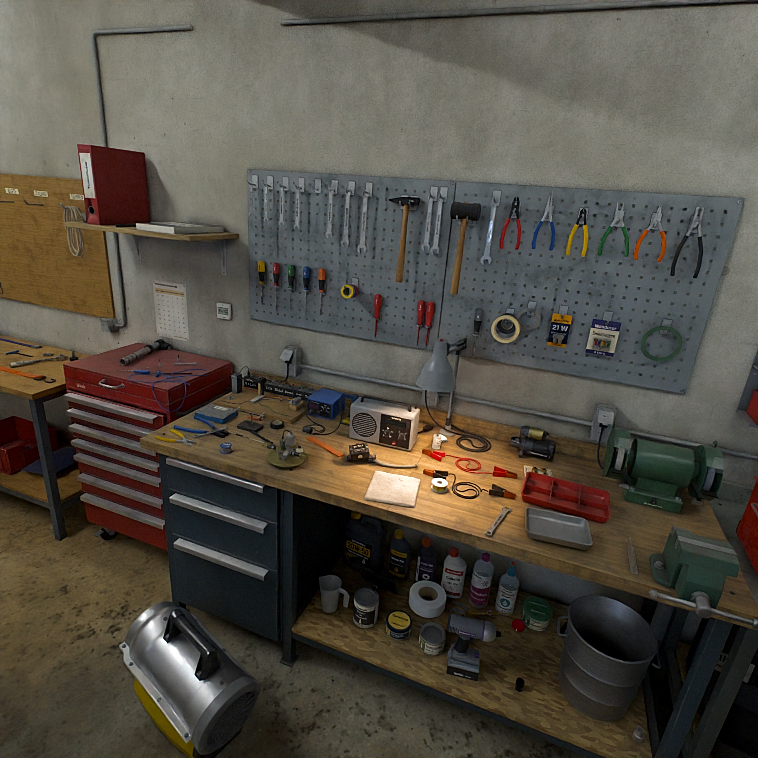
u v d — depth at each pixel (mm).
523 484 1674
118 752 1648
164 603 1803
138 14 2088
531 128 1687
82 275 2642
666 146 1566
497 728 1815
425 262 1945
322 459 1796
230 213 2214
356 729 1775
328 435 1980
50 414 3124
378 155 1901
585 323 1798
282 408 2154
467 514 1539
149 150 2270
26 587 2278
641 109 1561
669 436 1822
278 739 1724
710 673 1359
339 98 1890
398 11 1728
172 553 2062
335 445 1905
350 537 2216
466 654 1775
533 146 1701
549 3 1565
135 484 2286
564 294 1794
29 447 2971
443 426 2126
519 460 1896
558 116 1648
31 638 2030
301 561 2005
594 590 2119
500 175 1766
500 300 1884
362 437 1940
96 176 2062
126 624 2127
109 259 2557
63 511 2815
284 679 1938
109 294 2612
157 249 2424
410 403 2171
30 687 1836
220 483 1808
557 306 1815
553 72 1616
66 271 2676
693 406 1763
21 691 1819
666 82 1518
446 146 1802
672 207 1608
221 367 2366
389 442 1905
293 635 1947
